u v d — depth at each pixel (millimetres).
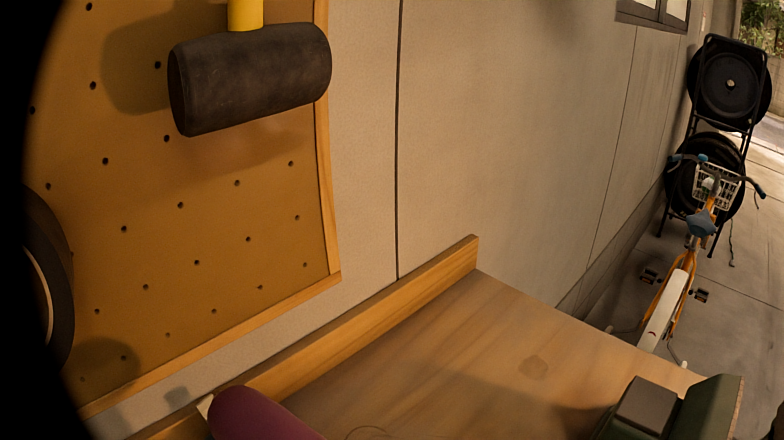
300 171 332
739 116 1958
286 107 231
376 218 466
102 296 196
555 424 408
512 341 528
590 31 784
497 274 794
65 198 159
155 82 200
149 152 212
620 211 1595
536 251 928
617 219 1596
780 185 3538
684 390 442
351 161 407
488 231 701
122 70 176
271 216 320
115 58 168
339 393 423
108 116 177
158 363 247
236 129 268
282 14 264
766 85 1781
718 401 291
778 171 3957
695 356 1527
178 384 289
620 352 512
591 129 967
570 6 678
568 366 490
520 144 691
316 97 246
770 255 2286
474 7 475
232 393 198
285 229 336
